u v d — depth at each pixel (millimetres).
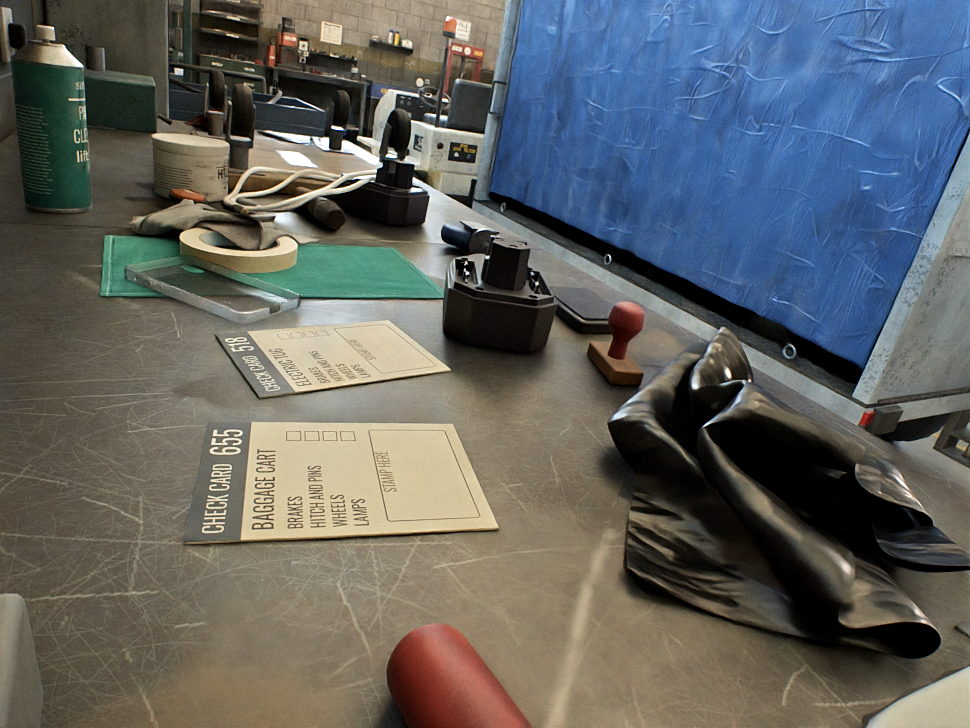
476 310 526
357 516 309
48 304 467
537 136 3100
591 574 304
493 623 264
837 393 1750
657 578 300
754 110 1999
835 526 357
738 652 273
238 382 412
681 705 243
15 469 295
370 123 9512
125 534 271
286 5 8763
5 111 1027
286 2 8747
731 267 2115
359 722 213
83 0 1494
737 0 2032
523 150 3205
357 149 1666
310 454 350
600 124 2668
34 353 397
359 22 9304
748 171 2028
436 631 216
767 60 1953
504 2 10168
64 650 215
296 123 2527
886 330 1622
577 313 634
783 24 1895
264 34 8798
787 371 1887
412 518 316
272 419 379
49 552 254
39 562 248
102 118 1253
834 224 1774
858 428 533
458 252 837
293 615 249
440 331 562
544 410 456
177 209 667
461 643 214
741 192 2055
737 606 297
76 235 623
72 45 1523
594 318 628
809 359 1956
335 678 227
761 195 1993
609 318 530
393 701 222
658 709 239
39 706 186
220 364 430
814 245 1844
